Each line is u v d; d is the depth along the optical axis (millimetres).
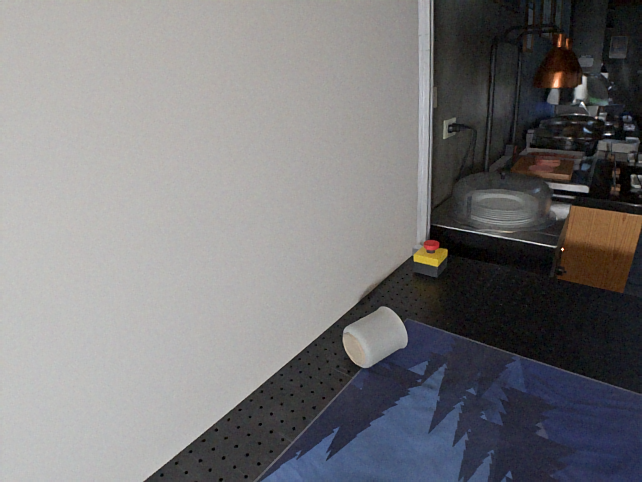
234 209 534
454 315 798
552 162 1541
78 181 364
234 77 489
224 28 461
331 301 785
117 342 429
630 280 2289
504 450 493
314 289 728
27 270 340
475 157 1822
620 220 1299
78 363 395
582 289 839
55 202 350
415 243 1083
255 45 505
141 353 457
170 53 413
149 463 493
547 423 524
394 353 704
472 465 479
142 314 449
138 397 464
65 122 343
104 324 413
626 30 9510
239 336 590
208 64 454
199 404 549
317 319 757
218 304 544
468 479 461
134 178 411
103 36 352
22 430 355
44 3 305
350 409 590
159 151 428
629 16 9335
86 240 381
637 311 739
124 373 443
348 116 708
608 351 645
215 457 524
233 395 604
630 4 9209
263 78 528
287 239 638
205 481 488
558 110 2643
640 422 498
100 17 346
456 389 607
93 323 402
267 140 558
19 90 306
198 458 523
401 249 1014
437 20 1214
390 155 866
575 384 585
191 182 470
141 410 470
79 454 410
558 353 658
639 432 483
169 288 474
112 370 429
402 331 666
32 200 333
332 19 618
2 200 313
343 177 733
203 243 503
